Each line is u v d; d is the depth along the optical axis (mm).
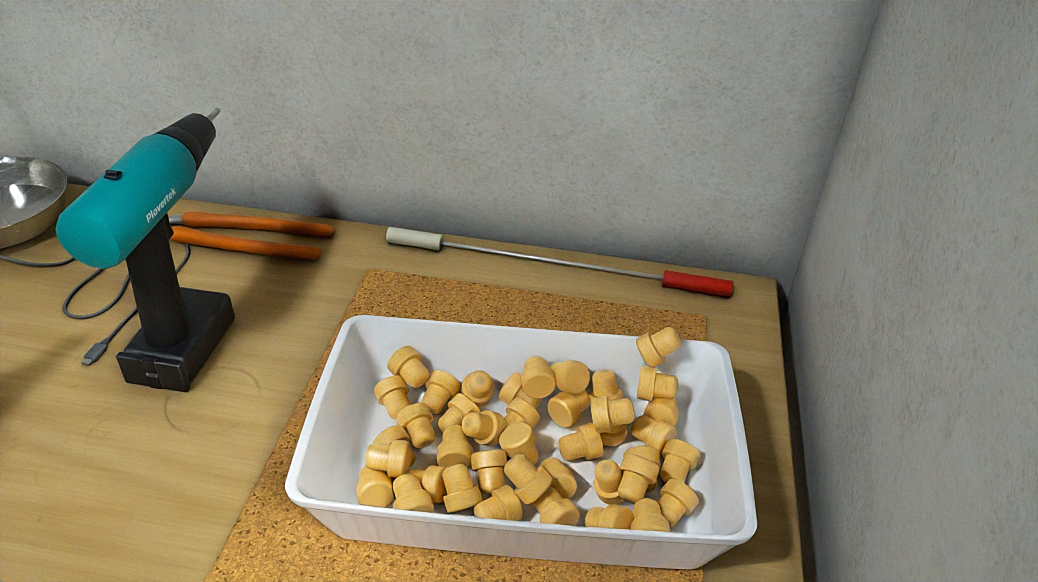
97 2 838
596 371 701
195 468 669
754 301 851
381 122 866
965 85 489
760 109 780
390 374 729
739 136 802
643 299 848
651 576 603
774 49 742
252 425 705
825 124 778
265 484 656
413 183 907
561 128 831
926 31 573
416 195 917
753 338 808
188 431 698
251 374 751
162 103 902
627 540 563
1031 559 345
